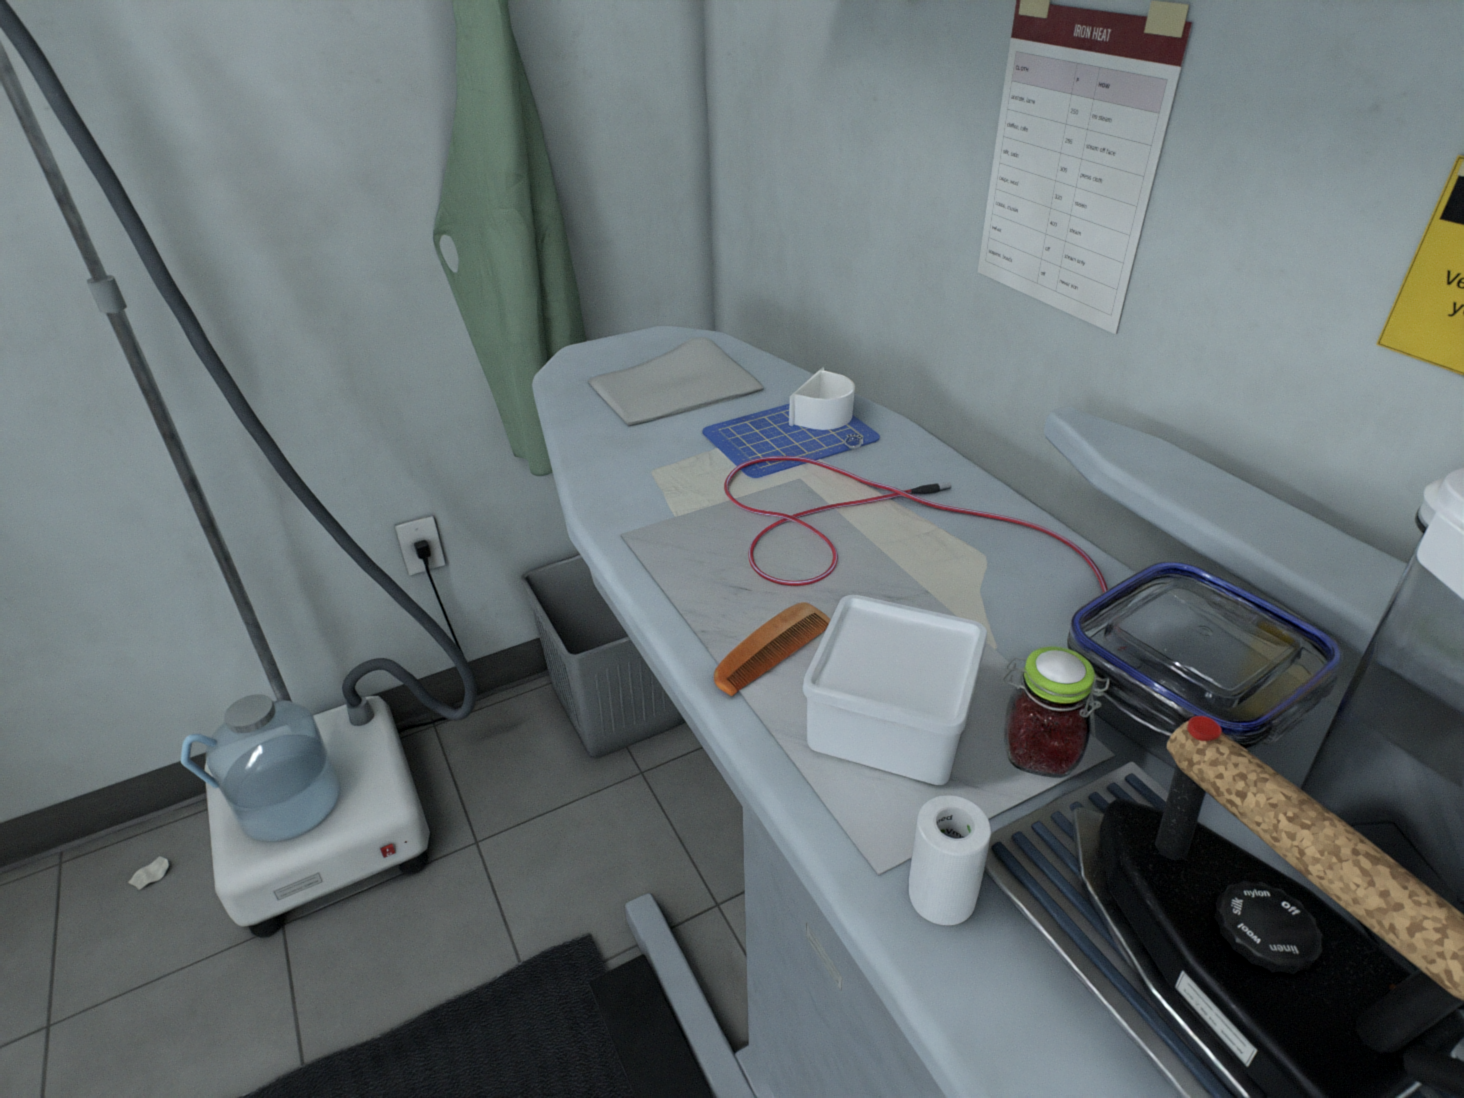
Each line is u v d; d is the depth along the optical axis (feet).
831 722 2.266
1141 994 1.785
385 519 5.668
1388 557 2.476
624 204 5.367
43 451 4.645
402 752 5.675
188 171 4.337
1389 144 2.334
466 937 5.215
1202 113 2.725
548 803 5.933
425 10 4.447
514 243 4.789
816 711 2.263
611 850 5.641
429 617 5.422
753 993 4.140
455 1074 4.622
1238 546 2.547
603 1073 4.603
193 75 4.173
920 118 3.770
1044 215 3.334
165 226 4.402
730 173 5.287
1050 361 3.520
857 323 4.589
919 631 2.412
